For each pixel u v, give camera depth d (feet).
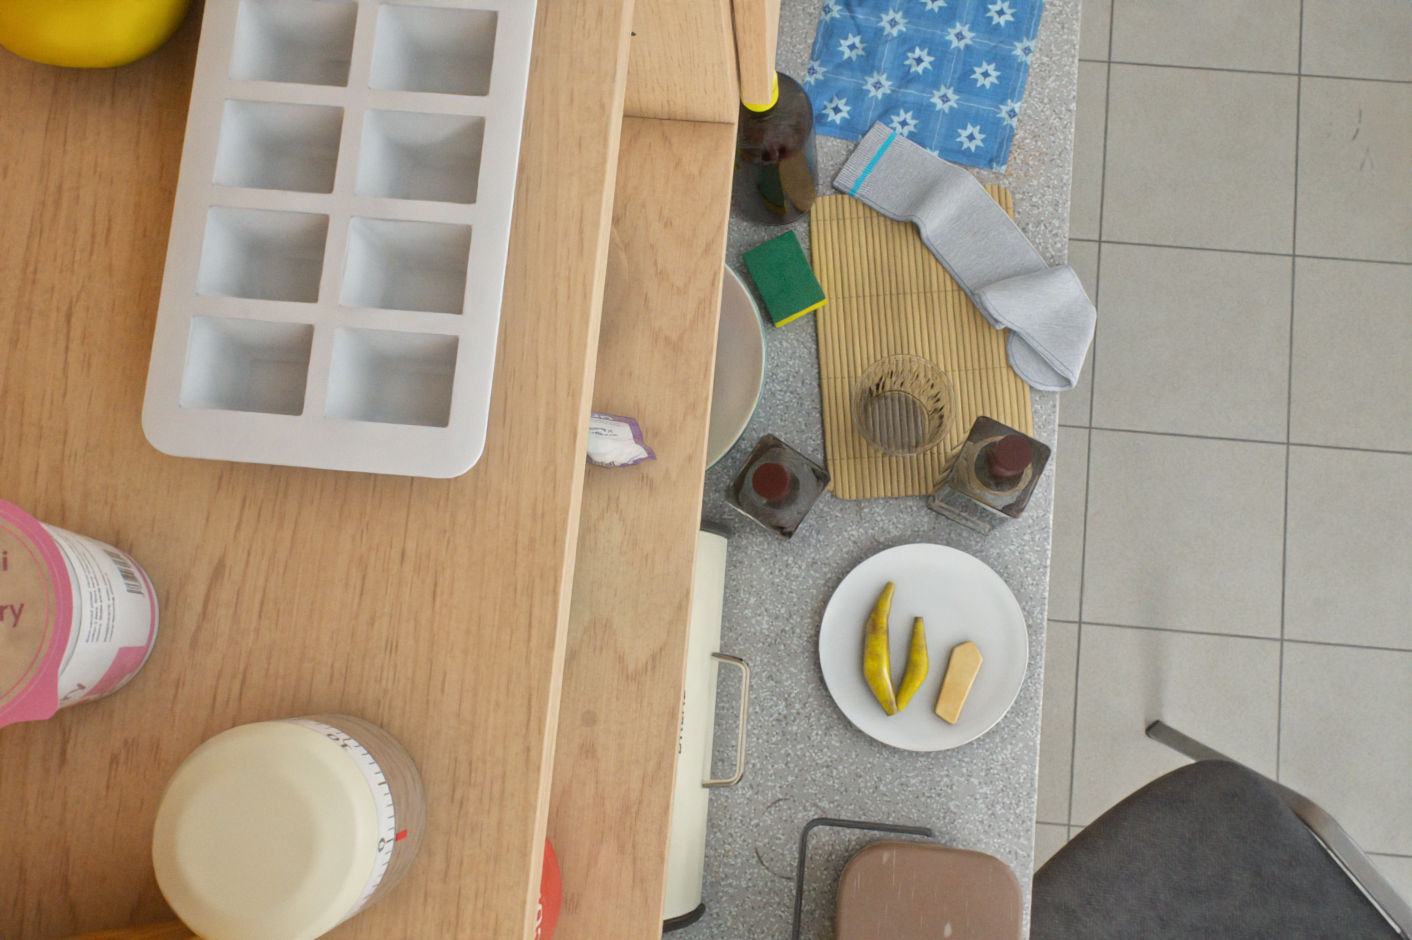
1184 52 7.579
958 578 4.190
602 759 2.475
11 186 1.452
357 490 1.391
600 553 2.531
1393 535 7.150
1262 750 7.010
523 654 1.361
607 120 1.442
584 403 1.408
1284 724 7.026
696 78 2.451
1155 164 7.489
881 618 4.123
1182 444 7.257
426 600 1.372
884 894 3.518
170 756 1.358
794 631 4.216
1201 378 7.306
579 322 1.410
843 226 4.386
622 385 2.576
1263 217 7.426
